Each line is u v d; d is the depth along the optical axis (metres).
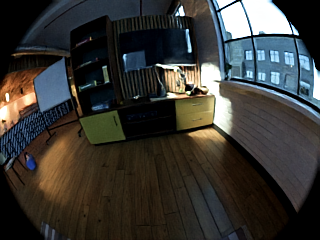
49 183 0.631
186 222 0.471
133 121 1.345
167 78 1.525
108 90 1.452
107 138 1.338
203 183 0.755
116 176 0.917
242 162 0.831
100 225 0.418
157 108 1.715
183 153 1.148
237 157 0.914
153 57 1.257
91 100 1.460
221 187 0.669
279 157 0.409
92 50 1.092
